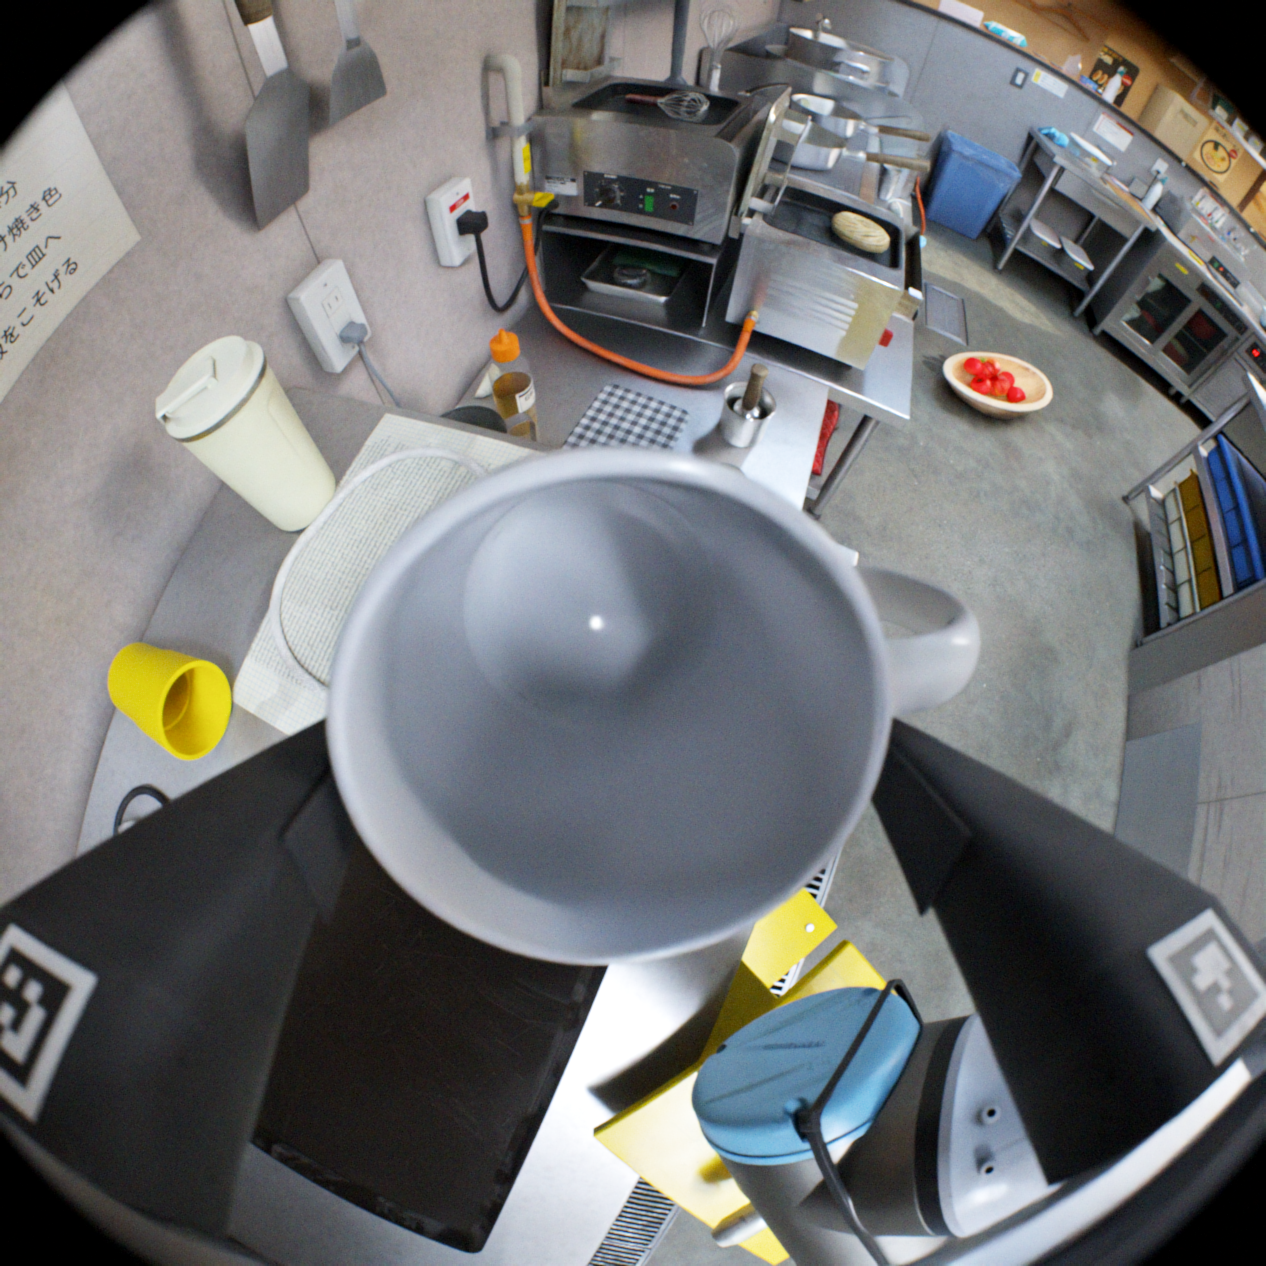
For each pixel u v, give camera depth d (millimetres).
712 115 655
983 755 1187
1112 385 1738
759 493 60
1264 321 1029
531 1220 250
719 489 60
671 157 601
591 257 986
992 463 1475
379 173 409
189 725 349
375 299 532
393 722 82
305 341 460
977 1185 75
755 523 70
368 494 428
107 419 265
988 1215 69
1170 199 1093
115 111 107
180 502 384
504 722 140
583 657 157
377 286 523
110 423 270
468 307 738
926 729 1202
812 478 1256
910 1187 86
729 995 477
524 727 145
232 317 349
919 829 73
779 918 1051
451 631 128
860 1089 117
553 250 889
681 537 150
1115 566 1398
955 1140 87
